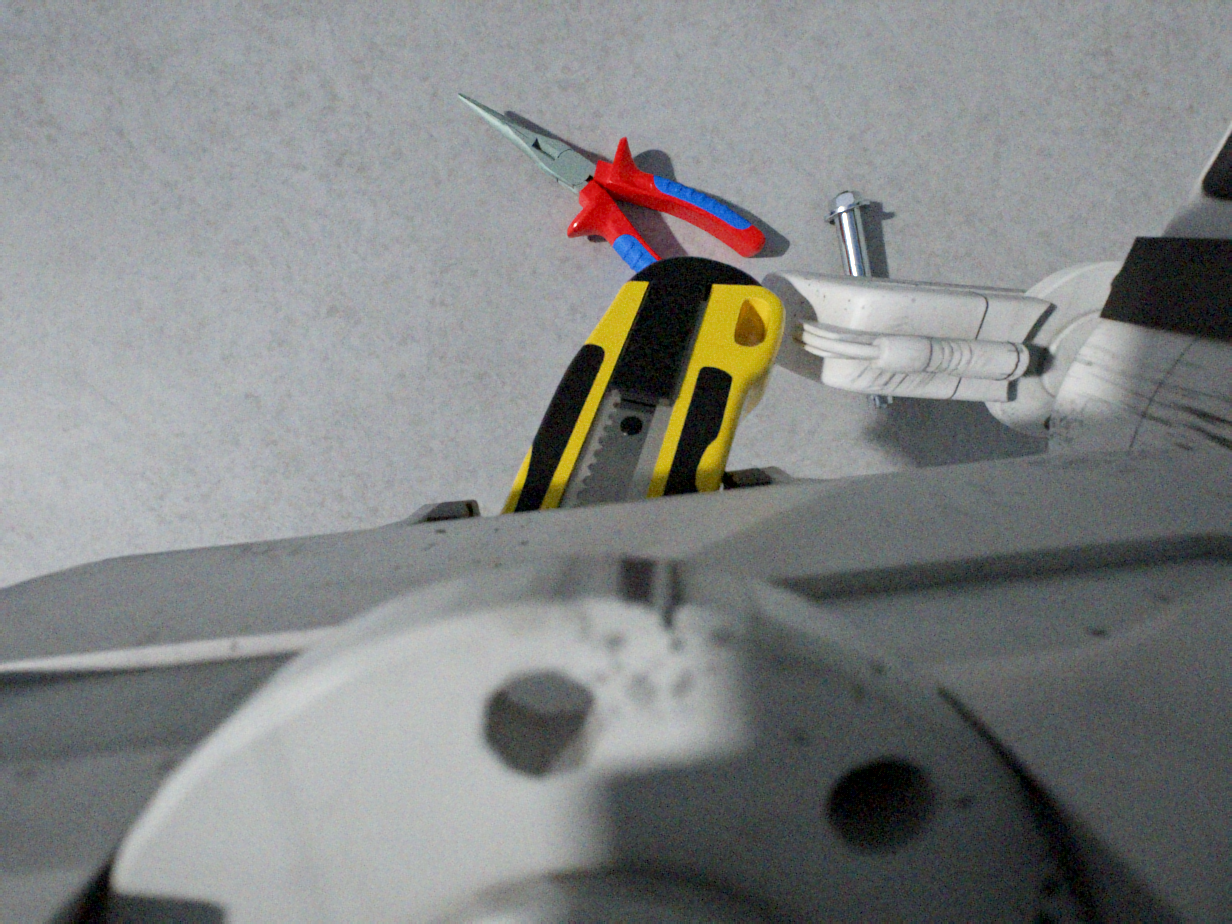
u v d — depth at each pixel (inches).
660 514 2.99
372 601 2.26
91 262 11.24
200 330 11.47
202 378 11.54
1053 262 12.47
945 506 2.63
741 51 11.70
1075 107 12.23
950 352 5.45
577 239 11.79
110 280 11.29
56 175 11.08
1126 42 12.19
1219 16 12.27
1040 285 6.32
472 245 11.67
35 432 11.42
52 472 11.50
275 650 2.07
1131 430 4.52
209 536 11.80
